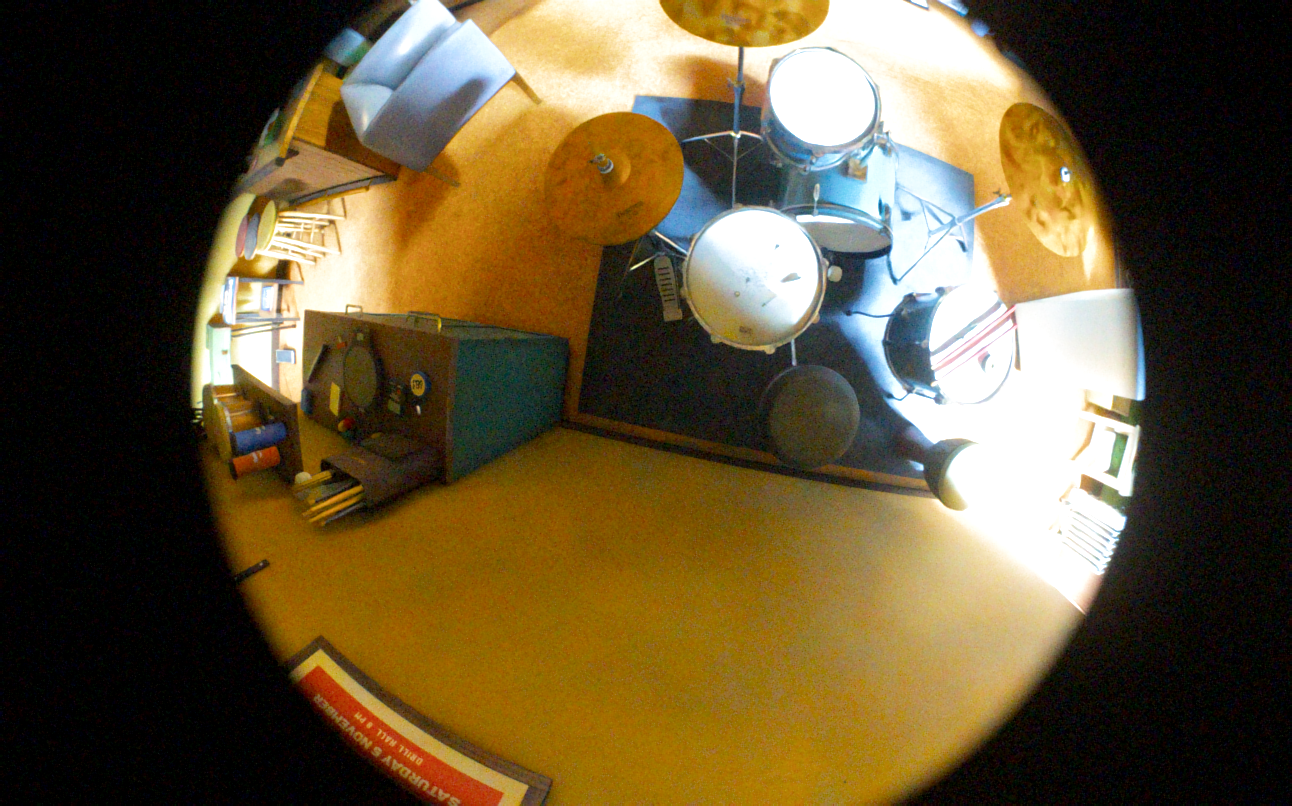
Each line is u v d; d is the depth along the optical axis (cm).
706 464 148.7
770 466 158.1
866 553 90.8
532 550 71.8
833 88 60.4
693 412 161.7
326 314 88.3
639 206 70.5
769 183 143.9
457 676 36.3
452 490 86.5
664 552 81.8
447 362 82.0
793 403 106.1
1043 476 137.6
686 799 25.2
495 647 44.2
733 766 30.5
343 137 117.6
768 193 144.6
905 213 136.0
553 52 147.5
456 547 65.1
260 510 44.8
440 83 100.3
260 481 52.9
